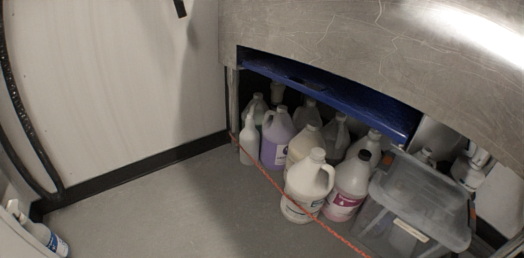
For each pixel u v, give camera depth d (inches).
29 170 13.51
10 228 4.97
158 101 25.34
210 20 24.21
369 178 19.26
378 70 10.30
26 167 13.02
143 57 20.90
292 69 21.06
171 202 25.29
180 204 25.24
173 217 23.22
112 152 23.42
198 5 21.90
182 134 30.81
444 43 6.42
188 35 23.42
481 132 5.84
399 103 15.21
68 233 16.02
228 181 30.03
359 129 36.41
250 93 35.64
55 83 13.86
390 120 12.21
